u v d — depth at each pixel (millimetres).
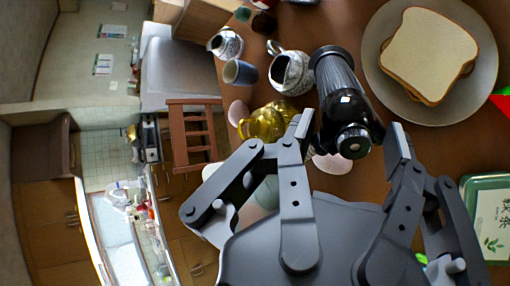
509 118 80
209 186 79
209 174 325
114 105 1415
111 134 1861
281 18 356
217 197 74
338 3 248
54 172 1042
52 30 1296
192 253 1695
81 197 1350
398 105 199
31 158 930
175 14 835
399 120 214
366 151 90
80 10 1599
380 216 54
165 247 1533
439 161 170
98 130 1751
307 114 111
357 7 225
